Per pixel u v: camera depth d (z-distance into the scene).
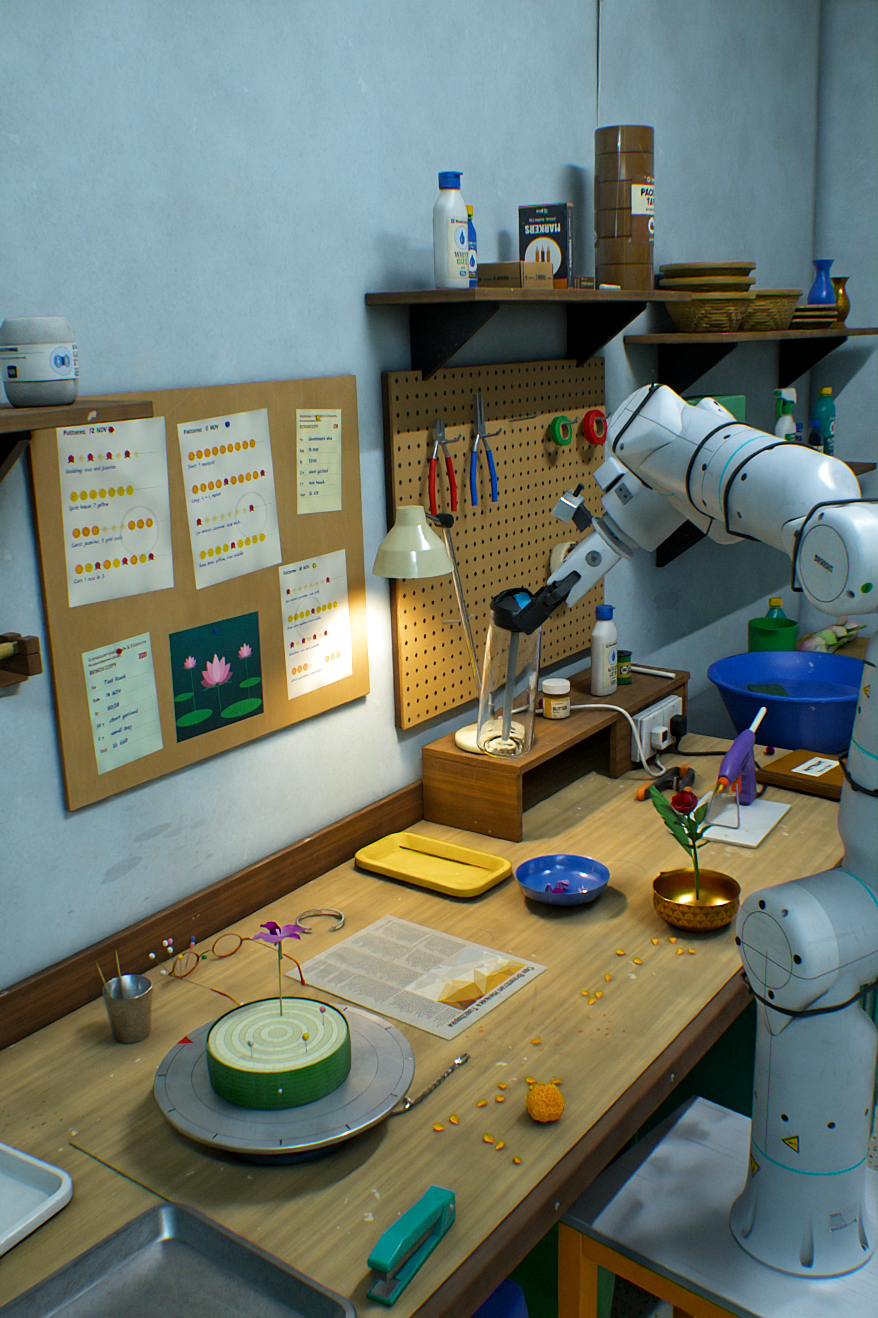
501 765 2.055
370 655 2.026
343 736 1.996
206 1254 1.154
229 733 1.767
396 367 1.986
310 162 1.765
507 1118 1.349
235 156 1.647
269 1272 1.109
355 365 1.903
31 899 1.530
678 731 2.443
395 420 1.965
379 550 1.872
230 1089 1.273
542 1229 1.222
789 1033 1.261
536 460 2.326
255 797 1.843
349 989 1.624
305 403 1.808
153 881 1.696
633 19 2.461
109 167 1.484
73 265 1.461
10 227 1.385
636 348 2.643
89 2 1.427
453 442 2.022
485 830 2.105
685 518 1.609
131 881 1.663
